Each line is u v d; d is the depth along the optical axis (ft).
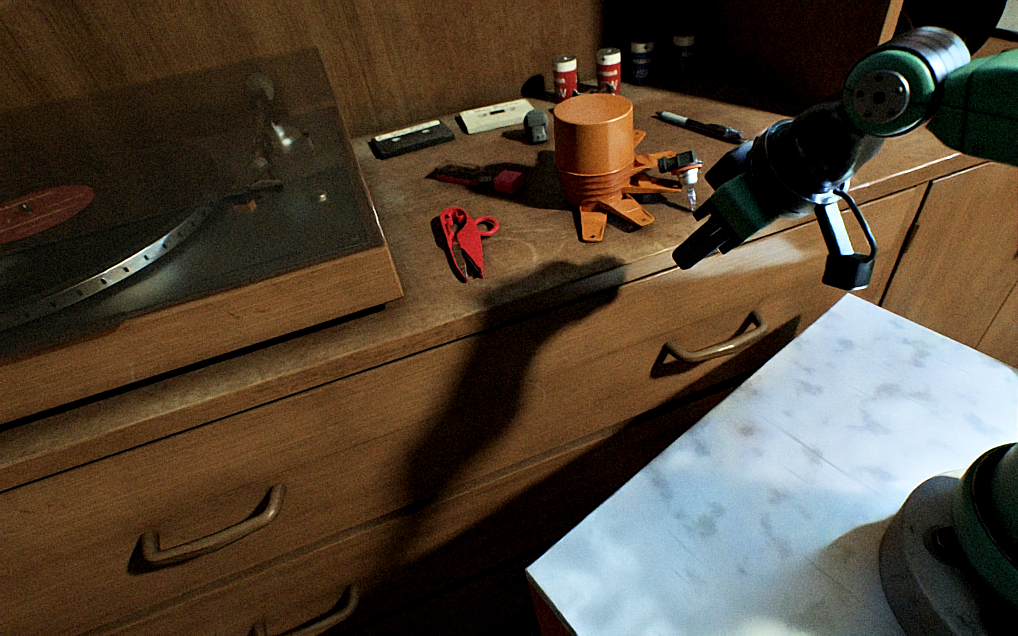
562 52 2.635
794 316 2.064
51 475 1.328
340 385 1.467
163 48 2.081
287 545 1.794
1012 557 0.898
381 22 2.287
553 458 2.052
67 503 1.380
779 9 2.180
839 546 1.258
